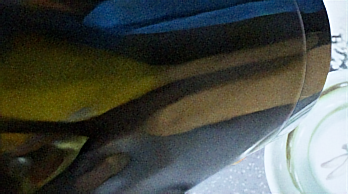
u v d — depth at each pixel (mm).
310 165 395
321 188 390
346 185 386
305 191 391
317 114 397
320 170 393
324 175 391
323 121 397
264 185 412
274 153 392
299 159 397
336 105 395
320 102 396
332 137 394
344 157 389
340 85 389
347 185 386
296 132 398
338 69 410
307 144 398
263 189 412
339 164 389
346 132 392
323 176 391
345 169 388
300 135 398
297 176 394
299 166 396
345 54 410
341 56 410
